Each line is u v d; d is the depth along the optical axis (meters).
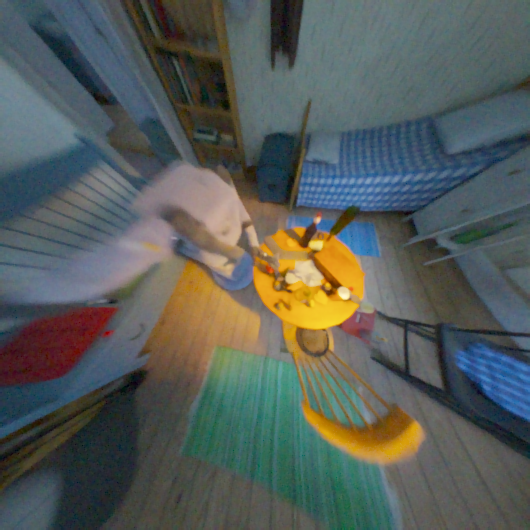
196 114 1.981
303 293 0.605
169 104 1.835
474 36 1.492
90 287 0.266
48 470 1.147
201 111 1.768
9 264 0.992
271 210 2.074
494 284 1.415
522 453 1.067
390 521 0.997
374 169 1.526
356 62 1.527
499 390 0.865
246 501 1.016
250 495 1.021
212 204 0.576
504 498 1.055
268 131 1.958
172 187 0.570
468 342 0.951
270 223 1.965
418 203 1.682
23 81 1.059
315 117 1.790
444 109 1.752
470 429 1.132
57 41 2.876
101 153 1.233
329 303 0.755
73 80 2.668
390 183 1.512
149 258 0.295
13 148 1.011
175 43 1.503
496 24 1.473
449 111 1.732
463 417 1.127
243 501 1.017
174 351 1.329
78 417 1.099
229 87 1.588
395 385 1.188
